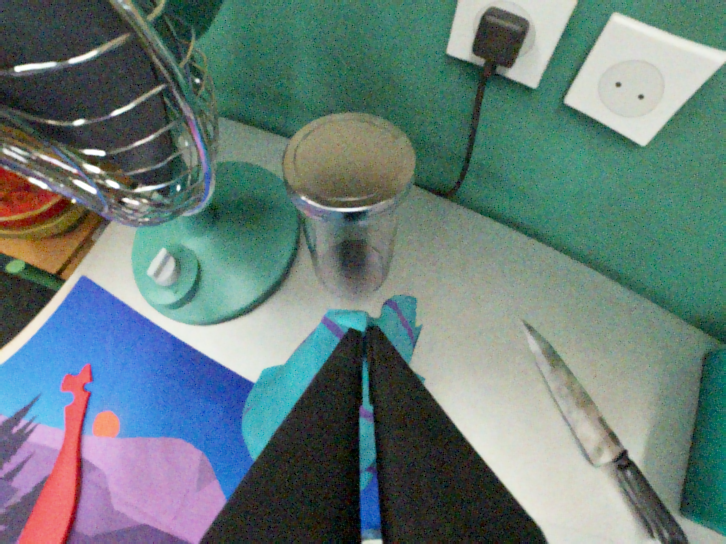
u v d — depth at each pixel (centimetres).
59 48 12.7
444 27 27.2
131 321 35.1
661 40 20.1
